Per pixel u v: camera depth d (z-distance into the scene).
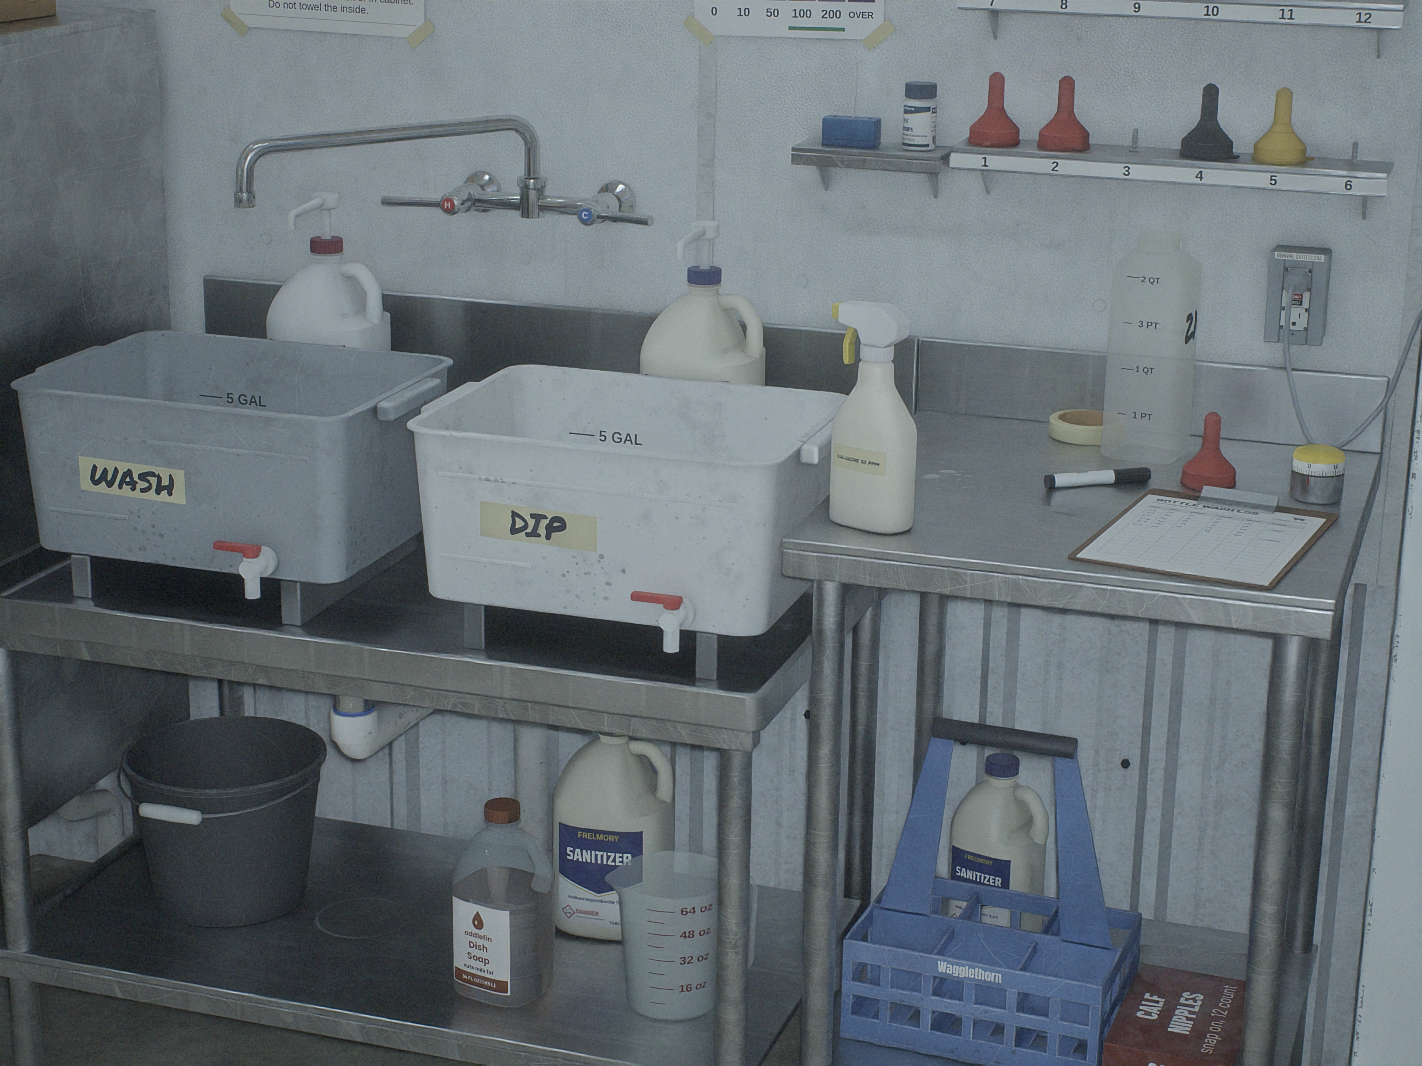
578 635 3.153
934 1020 3.120
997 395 3.361
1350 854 3.427
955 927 3.155
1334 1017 3.499
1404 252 3.159
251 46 3.583
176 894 3.392
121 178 3.550
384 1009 3.187
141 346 3.477
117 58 3.507
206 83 3.622
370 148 3.568
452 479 3.027
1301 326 3.165
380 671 2.989
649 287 3.493
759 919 3.450
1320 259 3.136
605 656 3.081
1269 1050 2.859
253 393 3.473
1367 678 3.352
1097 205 3.264
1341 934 3.463
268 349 3.450
